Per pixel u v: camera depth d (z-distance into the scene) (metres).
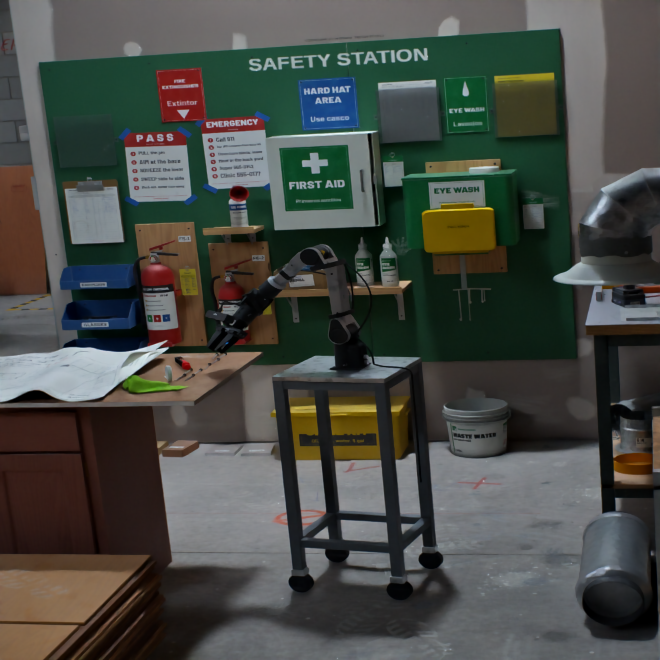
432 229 5.442
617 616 3.903
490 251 5.685
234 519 5.058
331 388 4.065
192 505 5.260
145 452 4.442
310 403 5.867
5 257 11.329
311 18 5.609
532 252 5.675
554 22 5.441
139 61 5.769
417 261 5.771
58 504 4.090
